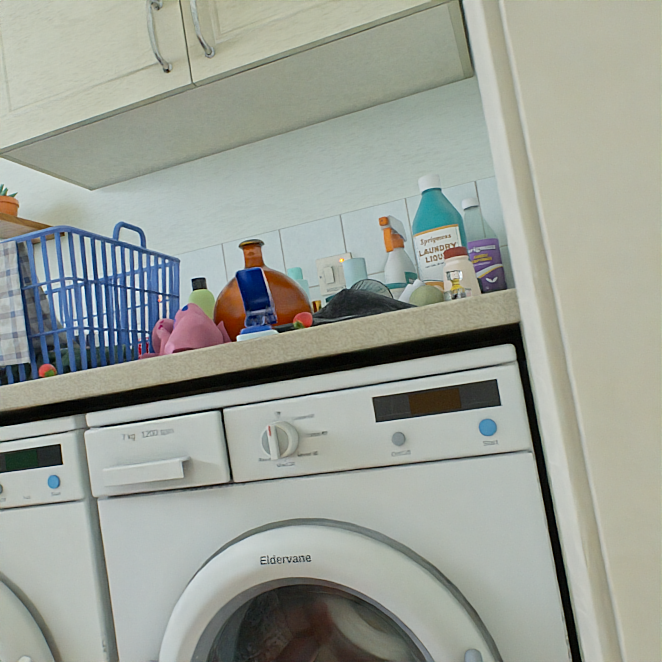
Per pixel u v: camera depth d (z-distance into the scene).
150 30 1.127
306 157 1.417
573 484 0.258
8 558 0.911
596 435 0.250
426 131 1.331
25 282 1.012
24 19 1.273
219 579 0.750
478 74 0.304
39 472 0.891
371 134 1.370
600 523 0.250
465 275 0.953
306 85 1.224
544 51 0.259
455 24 1.090
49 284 0.971
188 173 1.514
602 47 0.252
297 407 0.768
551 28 0.258
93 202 1.601
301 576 0.723
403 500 0.728
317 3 1.071
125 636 0.845
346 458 0.747
